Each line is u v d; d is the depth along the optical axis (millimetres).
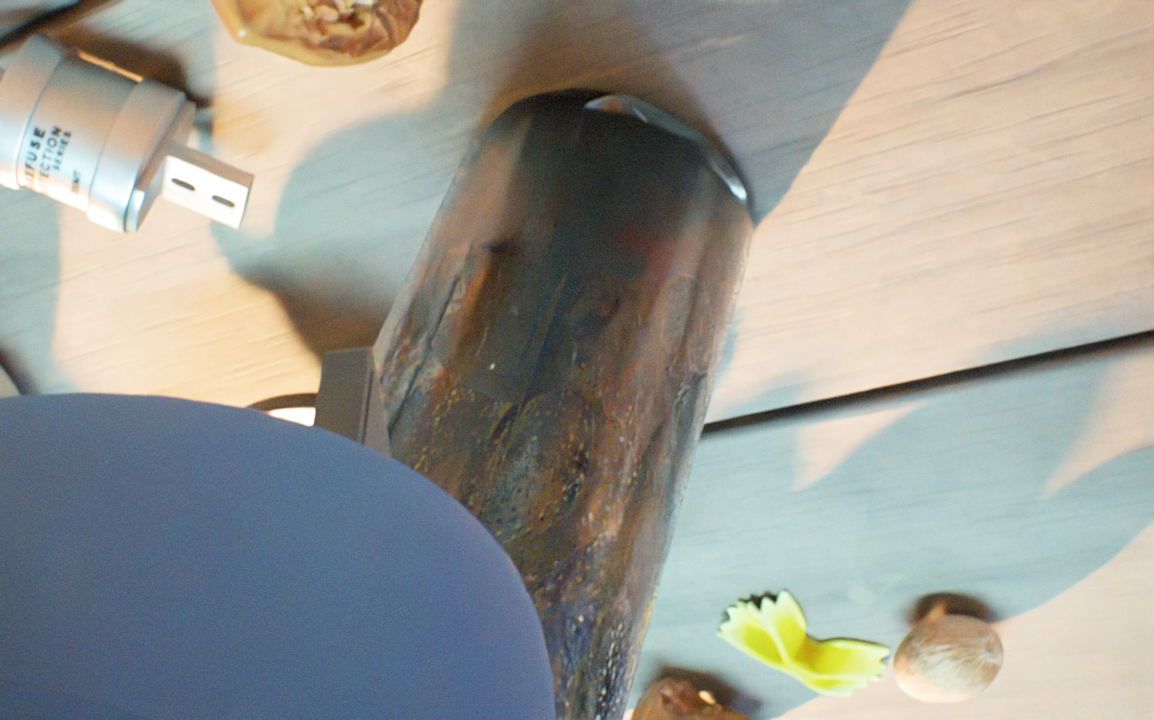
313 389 446
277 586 125
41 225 428
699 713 484
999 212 345
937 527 418
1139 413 373
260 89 375
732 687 491
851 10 321
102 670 114
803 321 381
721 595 461
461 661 129
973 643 425
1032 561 417
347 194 391
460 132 369
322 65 309
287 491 134
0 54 392
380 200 390
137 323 446
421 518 139
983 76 324
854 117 338
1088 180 334
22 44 387
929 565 429
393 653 125
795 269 371
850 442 404
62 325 455
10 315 458
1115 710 451
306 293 419
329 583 127
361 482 139
